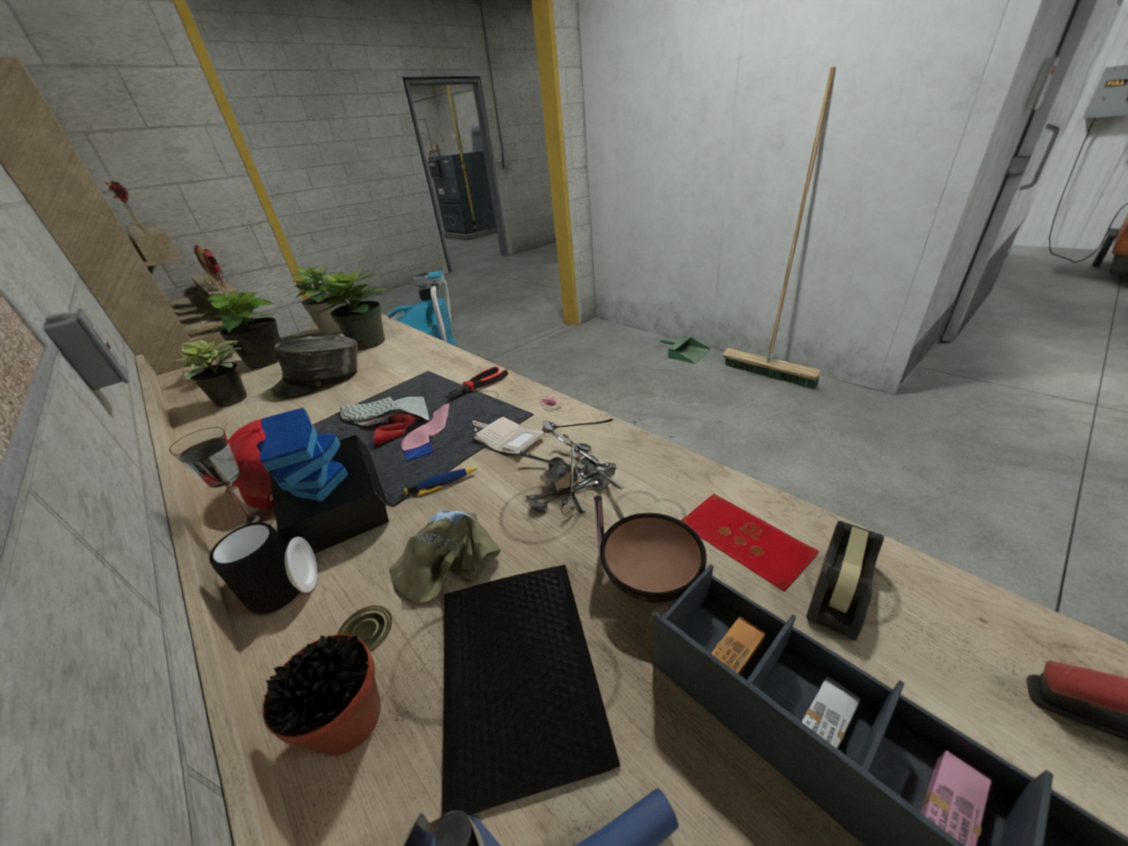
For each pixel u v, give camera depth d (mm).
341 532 749
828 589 560
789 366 2717
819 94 2196
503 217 6439
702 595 577
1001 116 1842
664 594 549
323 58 4437
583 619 599
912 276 2247
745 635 533
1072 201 4305
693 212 2946
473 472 893
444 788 450
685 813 420
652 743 471
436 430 1027
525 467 890
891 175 2133
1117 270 3565
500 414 1066
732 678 425
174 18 1771
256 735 491
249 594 623
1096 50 2715
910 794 410
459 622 601
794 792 425
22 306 668
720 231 2870
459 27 5174
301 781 472
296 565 663
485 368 1304
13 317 546
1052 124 2516
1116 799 400
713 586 585
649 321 3640
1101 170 4102
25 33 1554
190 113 1892
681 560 626
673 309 3412
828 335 2668
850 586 531
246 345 1418
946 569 609
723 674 433
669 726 482
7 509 305
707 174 2769
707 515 732
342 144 4798
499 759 460
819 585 558
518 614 596
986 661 506
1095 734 441
